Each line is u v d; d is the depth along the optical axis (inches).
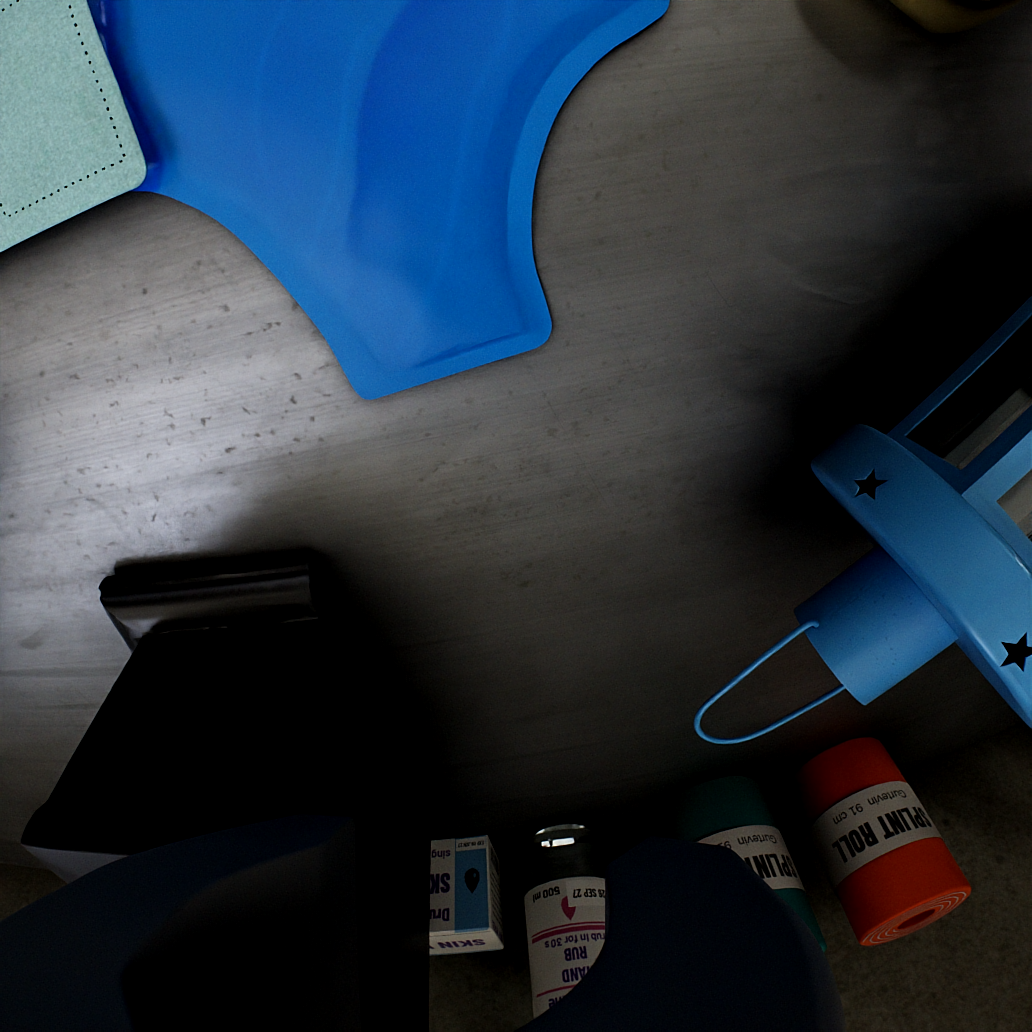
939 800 13.34
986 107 6.30
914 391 8.12
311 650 7.78
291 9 5.45
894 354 7.83
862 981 9.84
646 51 6.05
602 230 6.93
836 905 11.78
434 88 5.90
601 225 6.90
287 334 7.27
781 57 6.09
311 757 6.89
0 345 7.03
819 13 5.85
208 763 6.03
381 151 6.14
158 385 7.45
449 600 9.29
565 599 9.41
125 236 6.58
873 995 9.45
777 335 7.62
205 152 6.10
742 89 6.25
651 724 11.10
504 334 7.24
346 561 8.85
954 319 7.63
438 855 12.36
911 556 5.12
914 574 5.23
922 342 7.77
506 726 10.82
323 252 6.68
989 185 6.77
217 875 2.27
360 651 9.72
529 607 9.45
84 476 8.00
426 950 9.37
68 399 7.45
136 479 8.06
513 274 6.98
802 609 7.26
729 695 10.88
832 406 8.14
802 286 7.34
